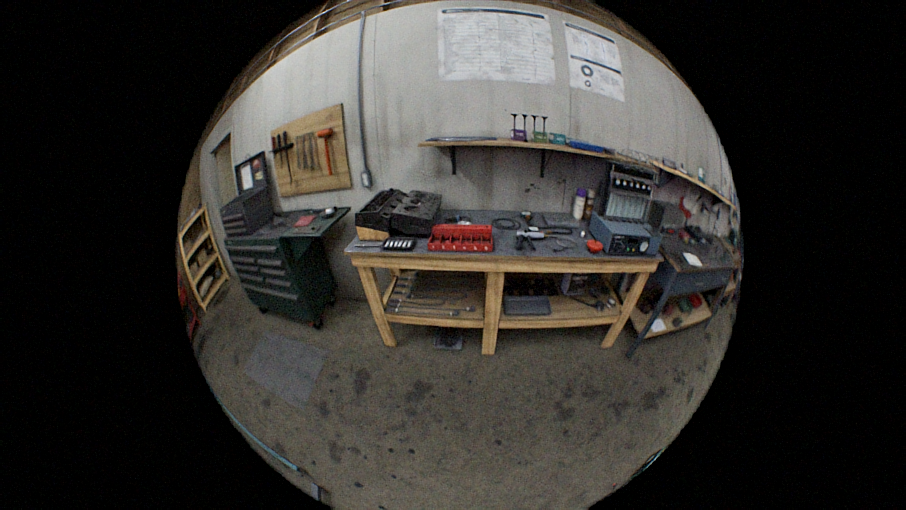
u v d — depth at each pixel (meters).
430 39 0.973
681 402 0.786
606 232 1.063
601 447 0.848
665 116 0.957
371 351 1.648
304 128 1.284
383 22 0.871
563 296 1.545
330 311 1.996
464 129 1.297
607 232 1.052
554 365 1.493
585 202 1.393
